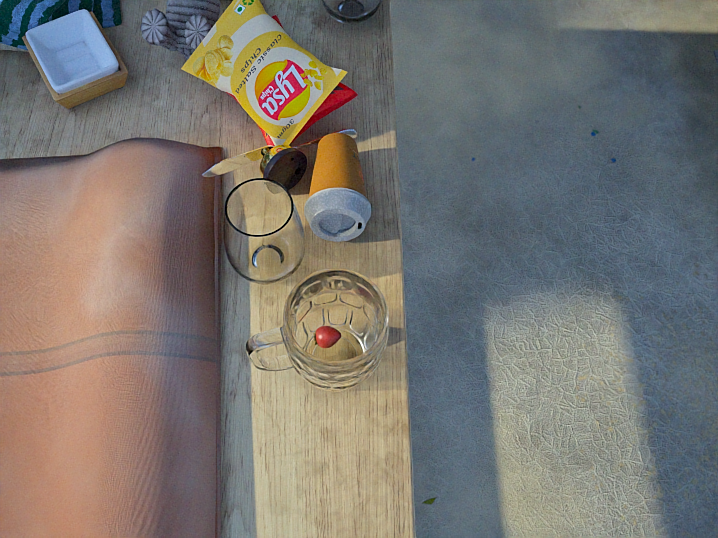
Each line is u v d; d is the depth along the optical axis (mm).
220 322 772
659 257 1706
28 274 772
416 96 1896
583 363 1576
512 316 1620
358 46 961
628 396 1546
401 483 705
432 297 1633
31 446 689
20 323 748
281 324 775
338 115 907
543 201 1764
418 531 1402
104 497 634
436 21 2023
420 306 1621
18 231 797
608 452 1489
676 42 2030
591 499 1444
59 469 667
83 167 836
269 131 834
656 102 1925
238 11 786
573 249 1706
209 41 797
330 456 714
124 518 628
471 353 1575
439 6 2051
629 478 1466
